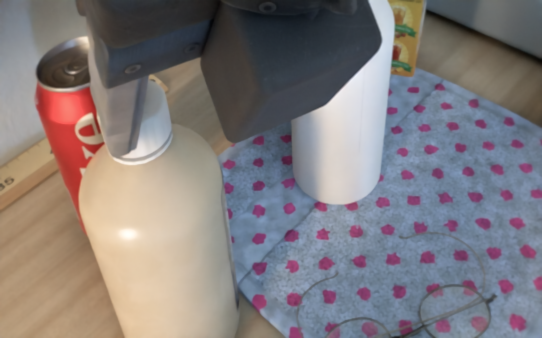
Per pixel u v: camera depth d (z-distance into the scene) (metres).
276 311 0.363
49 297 0.387
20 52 0.456
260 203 0.424
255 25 0.112
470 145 0.450
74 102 0.334
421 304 0.357
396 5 0.473
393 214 0.409
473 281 0.368
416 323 0.344
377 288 0.369
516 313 0.351
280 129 0.477
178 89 0.530
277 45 0.113
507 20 0.517
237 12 0.112
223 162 0.456
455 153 0.446
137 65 0.130
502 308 0.354
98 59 0.129
